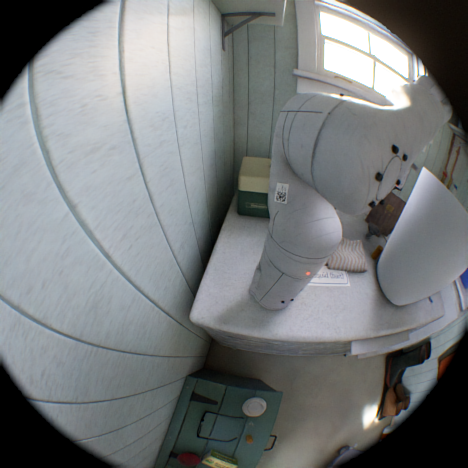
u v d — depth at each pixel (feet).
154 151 0.565
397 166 0.178
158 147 0.582
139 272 0.614
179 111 0.638
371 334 0.645
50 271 0.217
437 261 0.301
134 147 0.456
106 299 0.423
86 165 0.291
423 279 0.413
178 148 0.747
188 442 0.640
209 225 1.564
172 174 0.748
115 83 0.251
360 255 1.052
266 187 1.273
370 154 0.172
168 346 0.939
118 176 0.422
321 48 0.730
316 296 0.940
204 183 1.223
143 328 0.647
